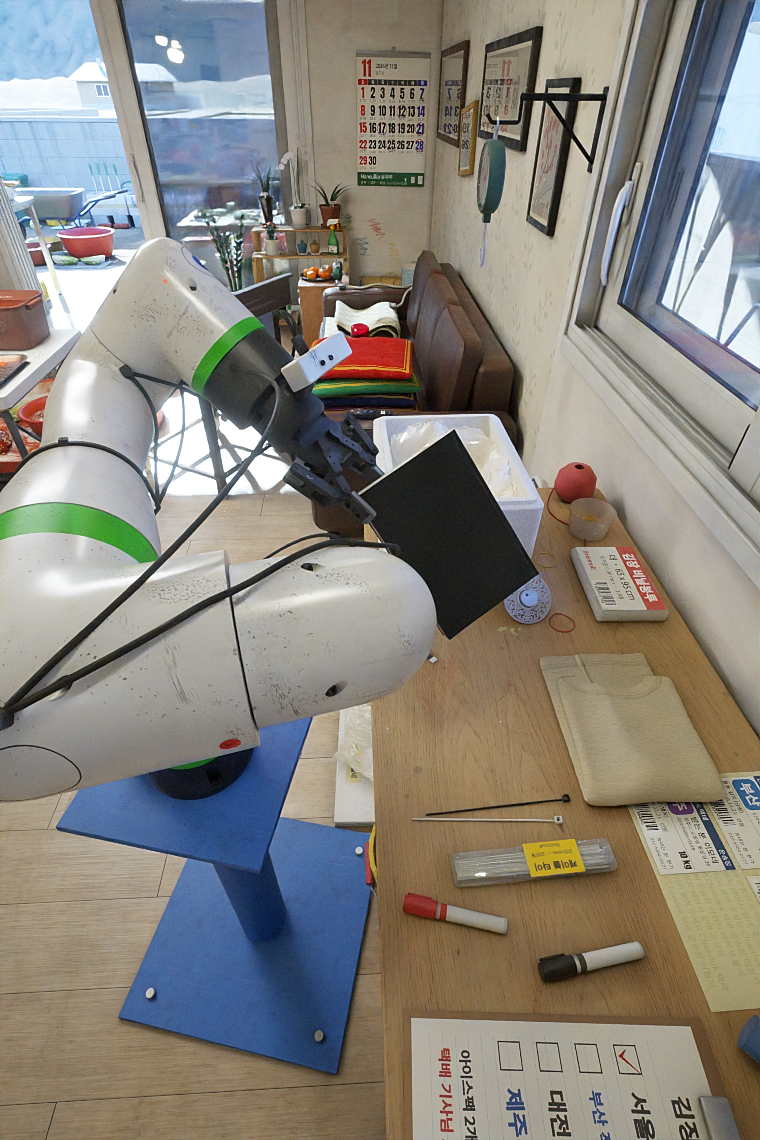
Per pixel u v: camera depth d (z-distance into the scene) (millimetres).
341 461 643
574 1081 557
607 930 661
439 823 756
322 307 3462
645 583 1086
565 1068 564
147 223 4341
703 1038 583
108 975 1236
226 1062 1127
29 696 263
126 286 554
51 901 1348
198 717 291
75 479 391
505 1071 562
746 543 890
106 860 1421
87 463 417
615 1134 529
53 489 374
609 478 1393
